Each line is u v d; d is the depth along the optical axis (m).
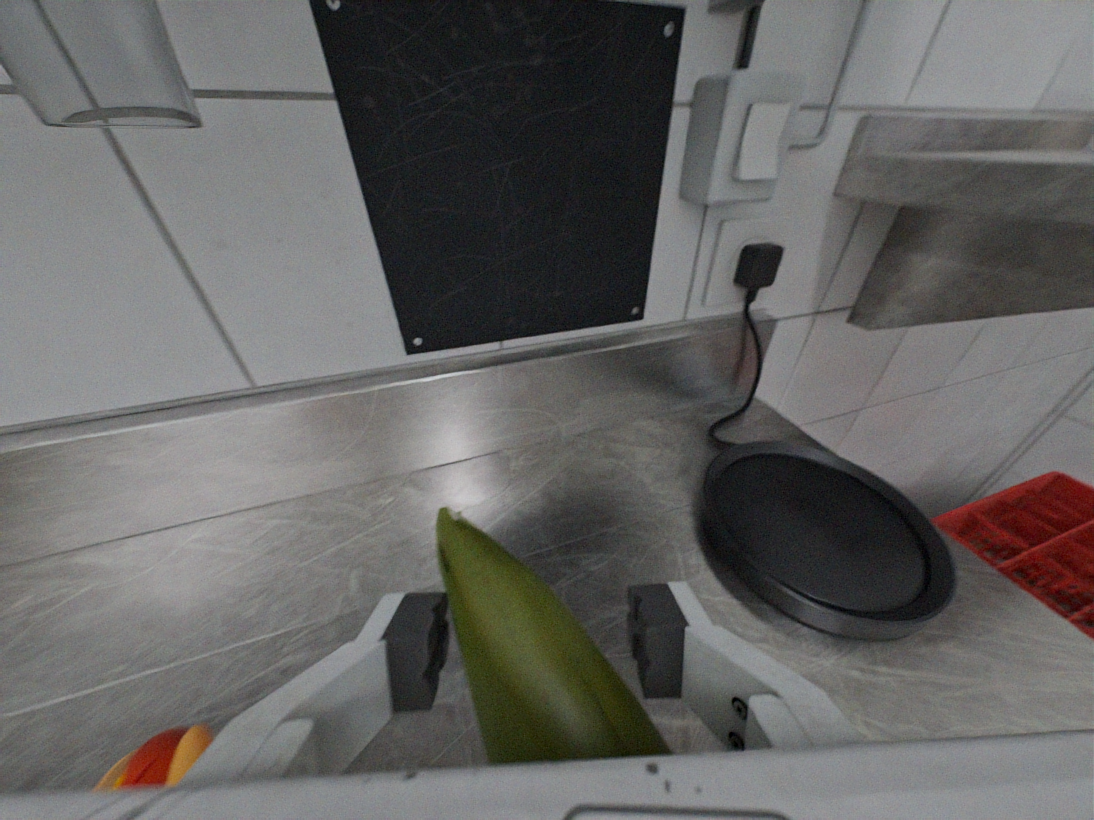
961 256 0.370
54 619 0.250
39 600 0.260
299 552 0.290
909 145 0.357
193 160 0.216
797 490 0.318
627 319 0.370
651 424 0.418
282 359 0.290
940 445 0.839
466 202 0.269
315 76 0.213
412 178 0.250
